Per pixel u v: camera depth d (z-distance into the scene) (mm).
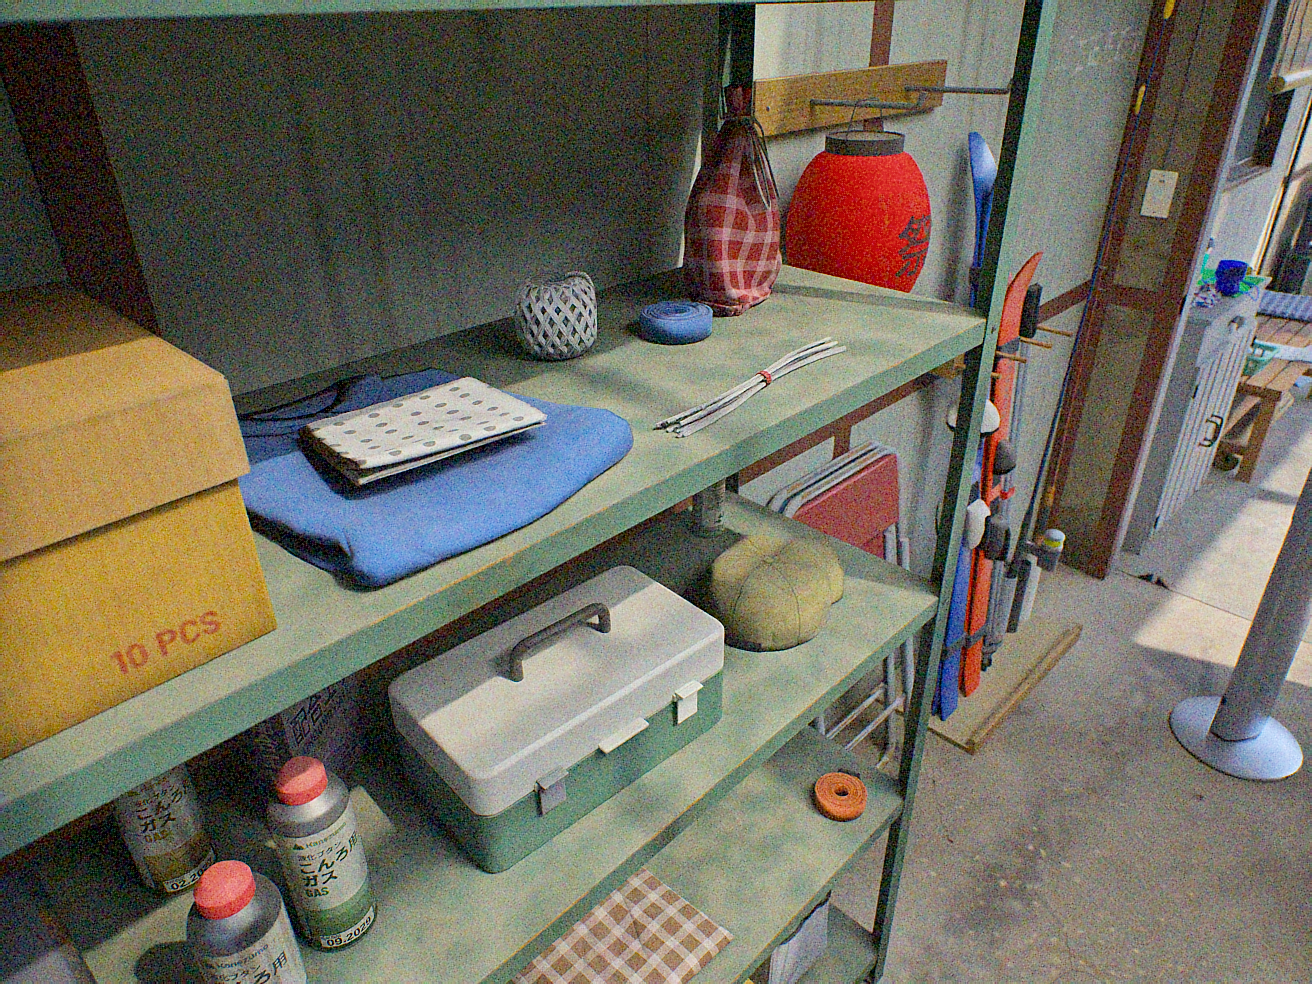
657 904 1312
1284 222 4772
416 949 834
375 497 700
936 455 2278
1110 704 2450
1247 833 2074
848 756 1599
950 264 1986
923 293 1942
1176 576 2977
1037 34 949
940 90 1547
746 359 991
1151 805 2147
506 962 825
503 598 1329
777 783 1546
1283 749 2265
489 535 656
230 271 898
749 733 1072
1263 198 4274
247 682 534
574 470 723
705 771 1021
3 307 606
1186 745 2297
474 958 826
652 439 817
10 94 727
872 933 1756
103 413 454
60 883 899
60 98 751
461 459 755
